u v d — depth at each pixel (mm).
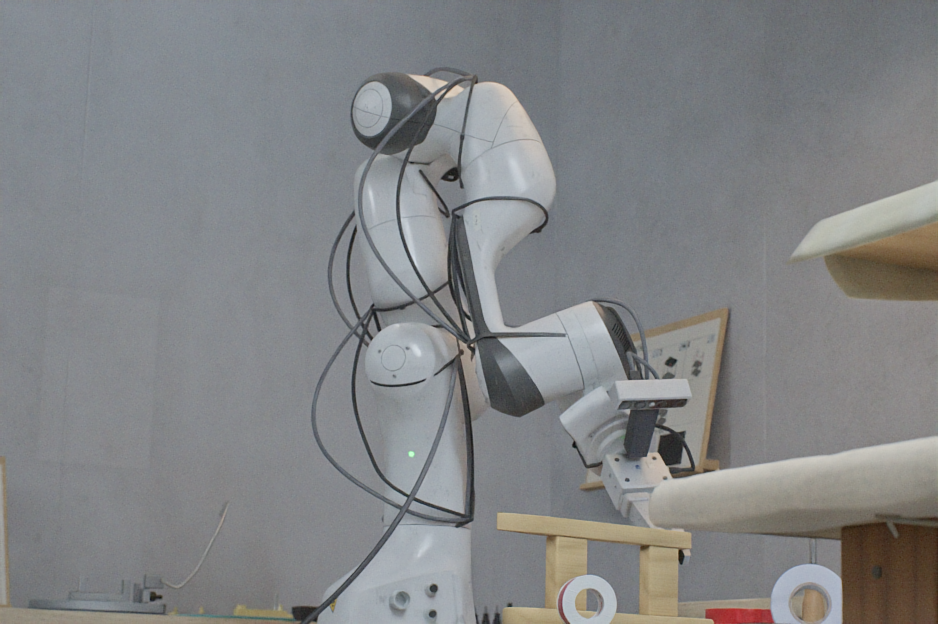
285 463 4012
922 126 3280
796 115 3614
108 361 3871
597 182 4265
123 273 3916
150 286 3938
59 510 3776
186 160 4020
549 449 4313
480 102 2339
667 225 3981
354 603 2260
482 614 4168
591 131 4316
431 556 2309
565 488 4237
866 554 1167
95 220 3906
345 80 4225
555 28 4505
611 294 4154
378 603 2268
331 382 4091
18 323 3798
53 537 3761
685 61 3992
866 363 3342
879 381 3305
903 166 3313
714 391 3687
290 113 4149
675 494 1203
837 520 1139
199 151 4037
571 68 4435
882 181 3360
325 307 4113
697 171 3902
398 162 2447
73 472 3801
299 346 4070
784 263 3595
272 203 4095
